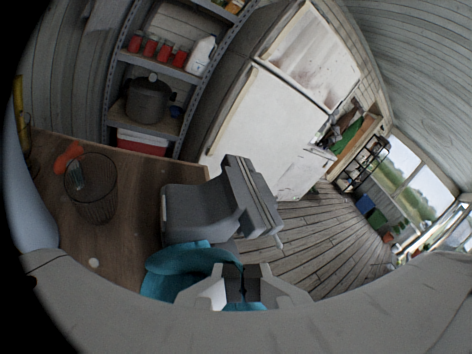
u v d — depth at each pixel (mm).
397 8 569
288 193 1893
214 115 765
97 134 541
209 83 1035
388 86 1965
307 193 2555
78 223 86
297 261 1354
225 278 59
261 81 675
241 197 201
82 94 268
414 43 767
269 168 1139
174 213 172
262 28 604
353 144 3792
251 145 916
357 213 3310
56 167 72
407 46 878
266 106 783
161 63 612
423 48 722
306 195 2544
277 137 968
